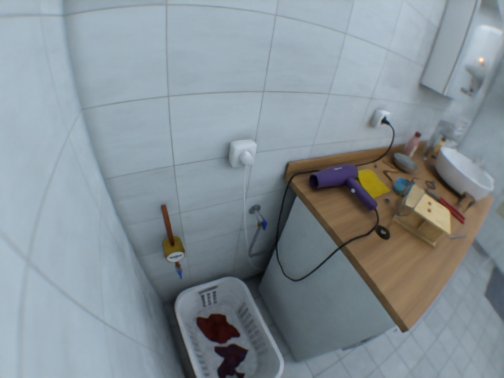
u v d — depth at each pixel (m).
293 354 1.020
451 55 0.598
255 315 0.988
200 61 0.432
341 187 0.784
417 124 1.039
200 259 0.983
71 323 0.180
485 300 1.216
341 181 0.742
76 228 0.280
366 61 0.601
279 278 1.019
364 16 0.480
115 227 0.547
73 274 0.229
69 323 0.176
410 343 1.046
